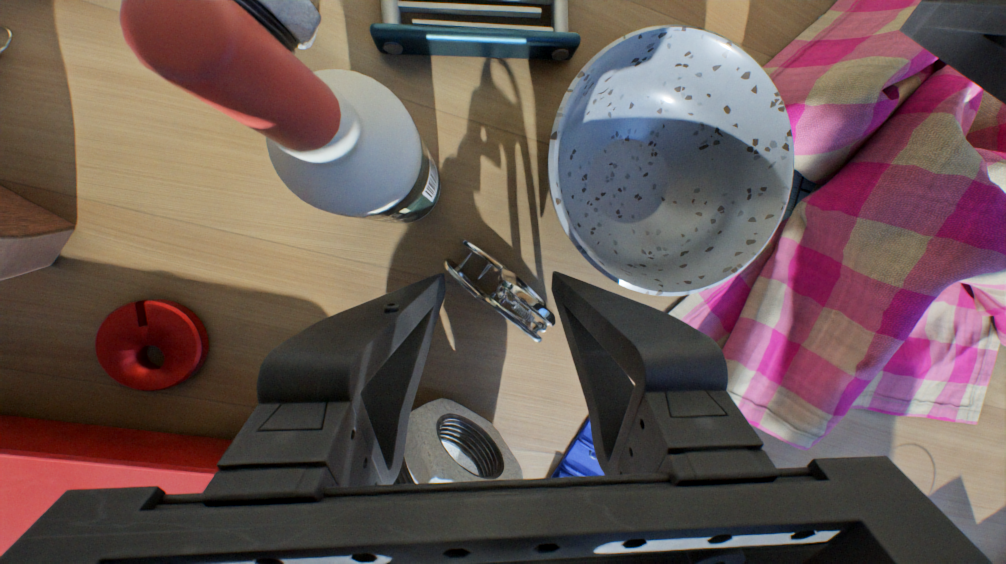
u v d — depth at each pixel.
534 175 0.159
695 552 0.062
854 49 0.145
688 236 0.154
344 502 0.054
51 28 0.128
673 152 0.157
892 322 0.139
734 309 0.176
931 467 0.209
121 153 0.135
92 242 0.136
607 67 0.121
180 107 0.137
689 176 0.157
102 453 0.120
